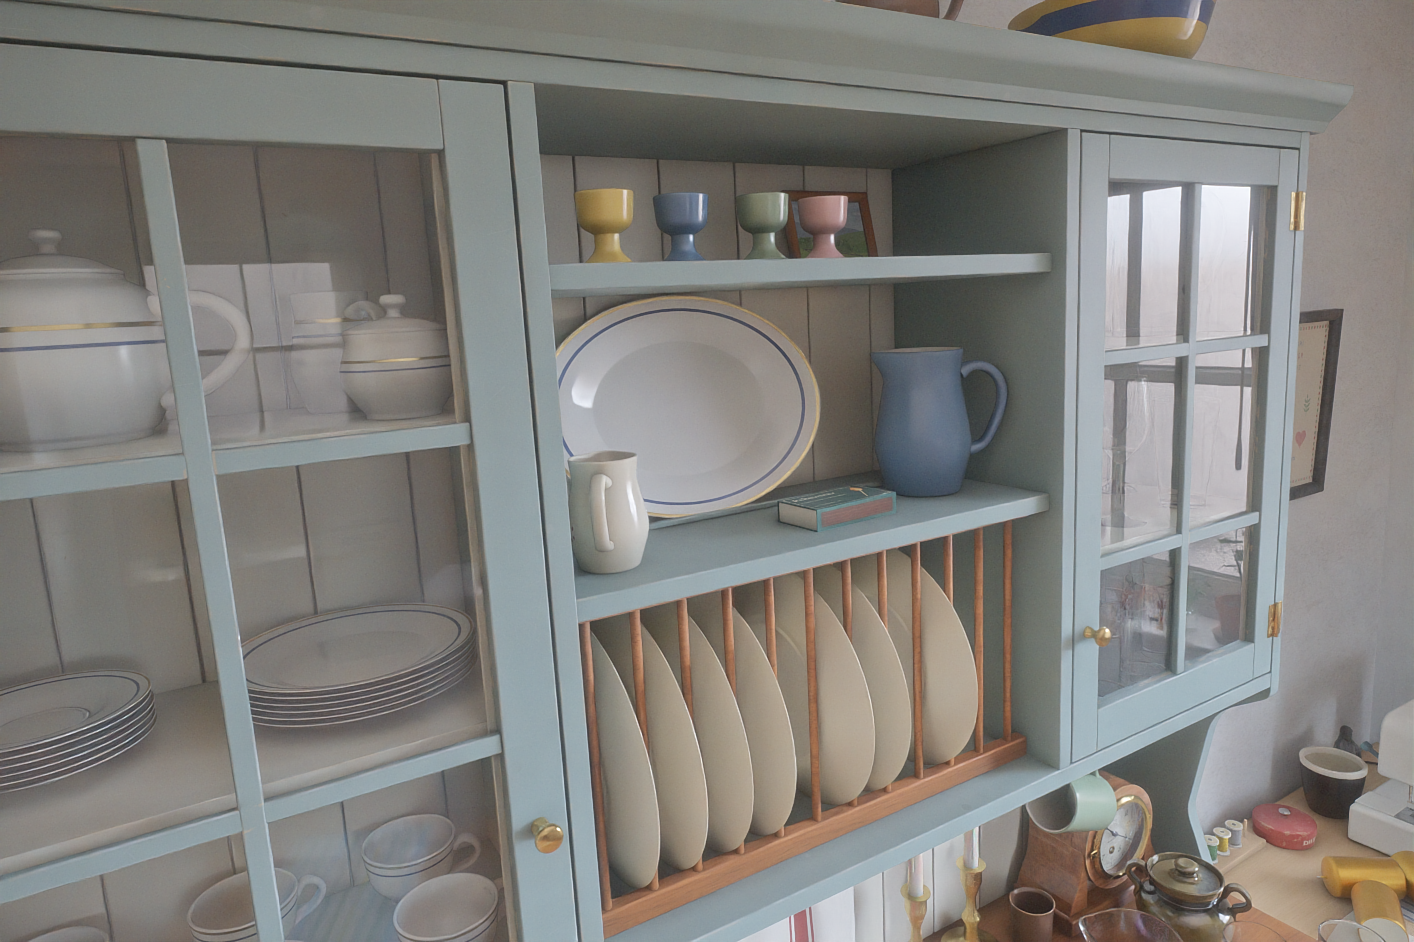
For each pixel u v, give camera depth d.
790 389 1.067
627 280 0.706
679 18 0.655
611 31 0.642
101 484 0.530
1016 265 0.932
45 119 0.495
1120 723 1.095
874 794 0.969
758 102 0.731
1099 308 0.982
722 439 1.025
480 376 0.637
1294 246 1.174
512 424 0.653
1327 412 1.831
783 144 0.929
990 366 1.017
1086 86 0.905
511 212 0.634
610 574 0.781
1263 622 1.245
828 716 0.902
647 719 0.810
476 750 0.671
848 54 0.747
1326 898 1.603
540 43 0.625
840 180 1.111
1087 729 1.061
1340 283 1.846
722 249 1.035
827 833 0.926
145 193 0.524
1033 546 1.032
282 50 0.550
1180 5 1.009
